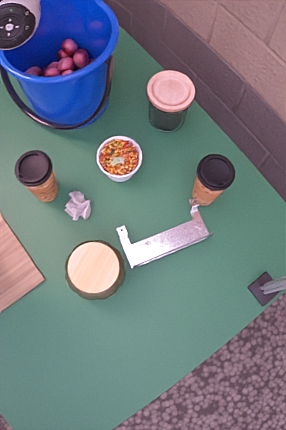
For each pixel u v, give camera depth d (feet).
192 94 2.961
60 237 3.106
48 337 2.889
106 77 2.692
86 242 2.804
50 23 3.004
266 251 3.106
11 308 2.942
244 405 4.900
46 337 2.889
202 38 4.130
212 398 4.929
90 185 3.230
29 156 2.746
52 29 3.076
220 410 4.881
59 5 2.840
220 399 4.925
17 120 3.387
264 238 3.135
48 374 2.810
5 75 3.089
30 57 3.178
